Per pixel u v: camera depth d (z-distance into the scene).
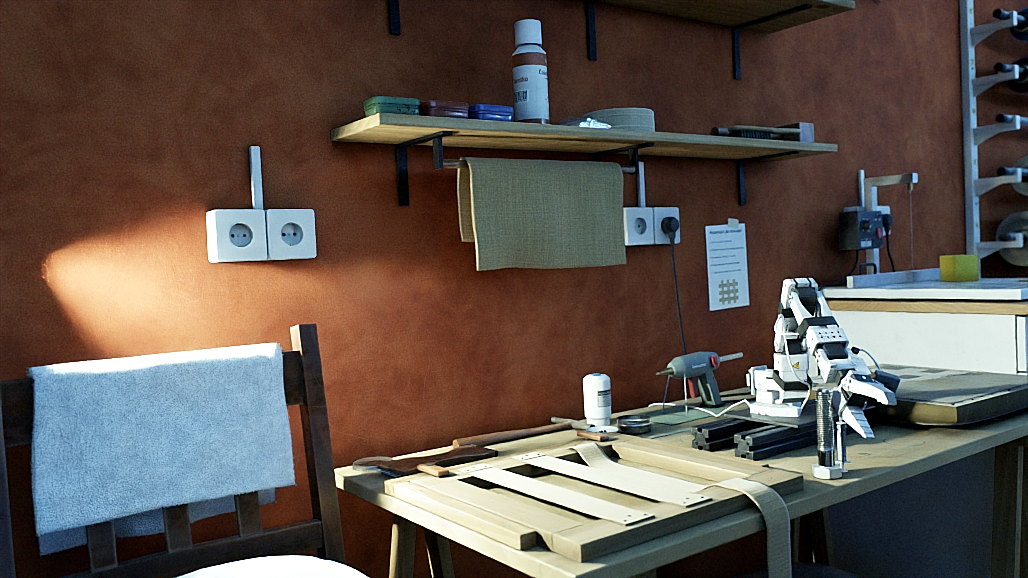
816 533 2.167
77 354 1.265
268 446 1.283
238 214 1.364
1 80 1.207
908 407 1.549
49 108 1.243
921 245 2.677
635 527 1.011
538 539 1.025
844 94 2.429
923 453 1.379
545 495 1.157
